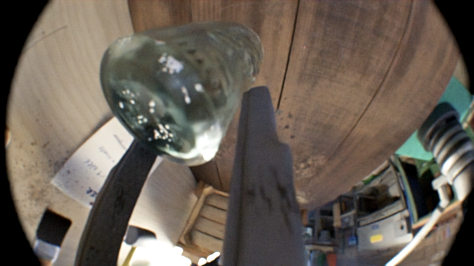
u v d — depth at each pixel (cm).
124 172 5.3
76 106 12.7
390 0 5.6
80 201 14.1
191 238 53.8
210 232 56.7
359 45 11.7
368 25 9.5
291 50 15.7
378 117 17.1
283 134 27.0
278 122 25.2
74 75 10.9
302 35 13.8
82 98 13.4
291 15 12.4
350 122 19.9
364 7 8.2
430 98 9.8
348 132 21.4
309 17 11.9
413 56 8.3
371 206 155.1
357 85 15.4
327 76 16.4
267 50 16.7
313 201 46.3
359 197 181.5
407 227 53.8
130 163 5.7
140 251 30.1
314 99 19.6
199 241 53.2
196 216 60.2
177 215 52.9
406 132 15.9
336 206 199.7
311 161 30.2
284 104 22.1
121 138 23.1
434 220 11.8
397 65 10.6
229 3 13.1
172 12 14.9
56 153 10.0
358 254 133.9
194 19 15.5
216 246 52.2
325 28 12.1
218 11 14.1
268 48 16.4
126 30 16.6
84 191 15.2
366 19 9.1
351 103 17.6
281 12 12.5
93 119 16.4
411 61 9.0
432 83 8.3
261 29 14.8
